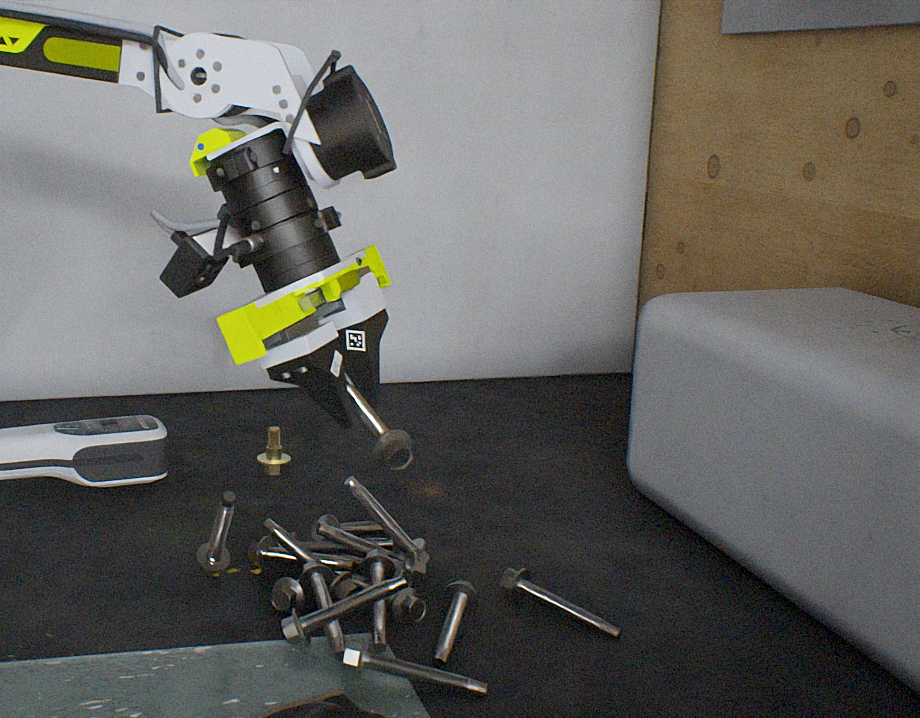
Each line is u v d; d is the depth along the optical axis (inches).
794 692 27.40
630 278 55.17
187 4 49.17
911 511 26.34
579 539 36.35
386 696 27.20
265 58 26.27
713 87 48.51
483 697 27.14
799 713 26.51
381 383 54.38
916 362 29.18
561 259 54.40
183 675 28.18
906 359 29.48
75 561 34.86
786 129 43.73
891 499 26.97
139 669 28.47
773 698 27.14
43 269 50.67
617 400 51.53
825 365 29.82
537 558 34.95
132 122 49.89
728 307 35.96
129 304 51.61
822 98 41.61
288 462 42.10
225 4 49.42
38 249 50.44
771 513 31.61
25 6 27.70
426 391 53.08
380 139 26.76
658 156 53.16
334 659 28.91
